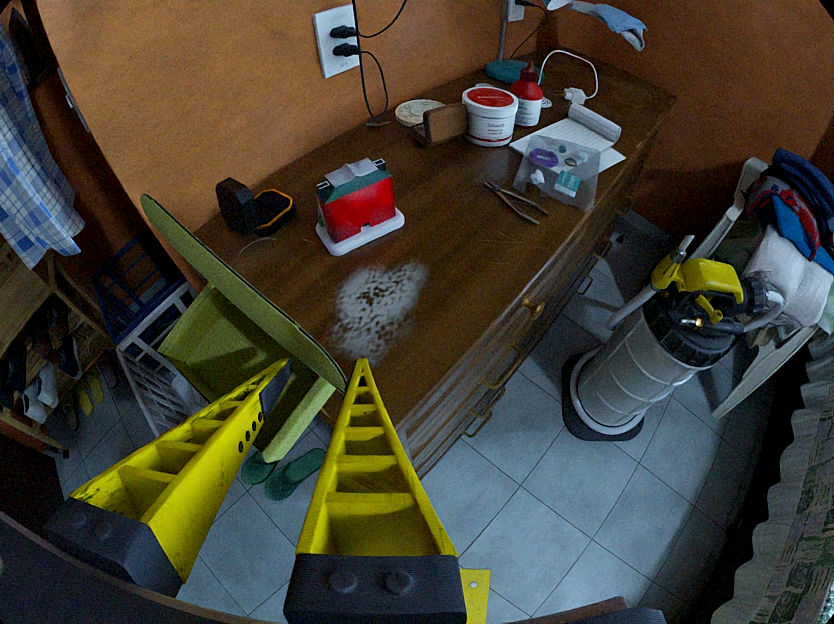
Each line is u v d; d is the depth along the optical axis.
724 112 0.955
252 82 0.436
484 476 1.116
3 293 0.664
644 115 0.679
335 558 0.052
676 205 1.431
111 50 0.245
